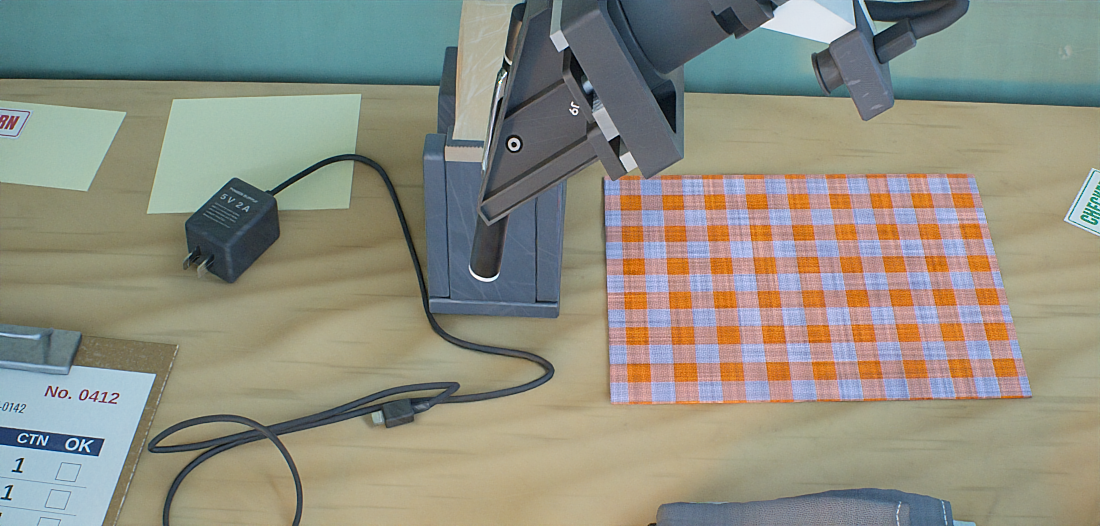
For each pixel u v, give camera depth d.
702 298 1.100
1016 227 1.152
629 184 1.180
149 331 1.081
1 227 1.152
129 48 1.294
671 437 1.019
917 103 1.248
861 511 0.941
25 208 1.166
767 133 1.223
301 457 1.007
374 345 1.073
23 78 1.311
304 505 0.981
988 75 1.275
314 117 1.235
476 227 0.818
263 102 1.248
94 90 1.262
